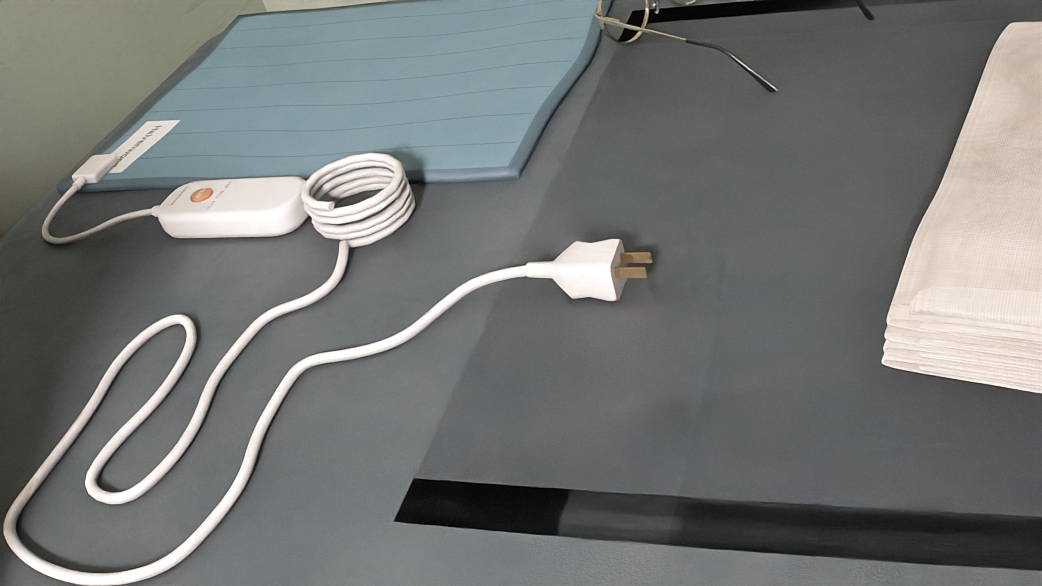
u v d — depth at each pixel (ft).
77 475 1.791
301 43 3.073
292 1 4.797
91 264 2.359
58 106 3.688
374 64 2.831
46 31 3.628
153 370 1.983
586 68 2.557
